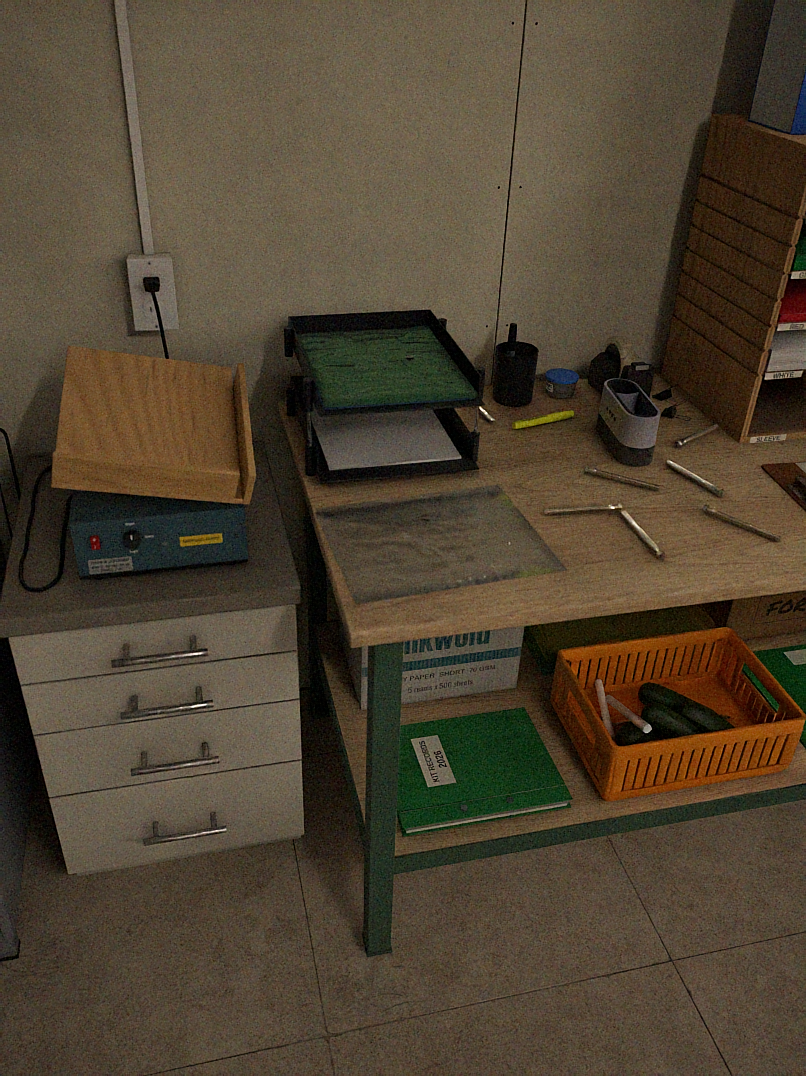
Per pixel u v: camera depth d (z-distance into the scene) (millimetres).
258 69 1434
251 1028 1484
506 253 1689
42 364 1600
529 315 1766
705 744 1556
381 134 1528
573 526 1378
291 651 1455
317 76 1459
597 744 1583
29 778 1745
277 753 1564
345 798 1884
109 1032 1471
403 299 1690
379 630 1158
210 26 1389
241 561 1388
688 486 1491
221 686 1457
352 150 1531
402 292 1682
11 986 1529
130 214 1503
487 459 1545
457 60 1495
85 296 1556
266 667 1458
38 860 1735
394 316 1664
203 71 1418
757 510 1435
